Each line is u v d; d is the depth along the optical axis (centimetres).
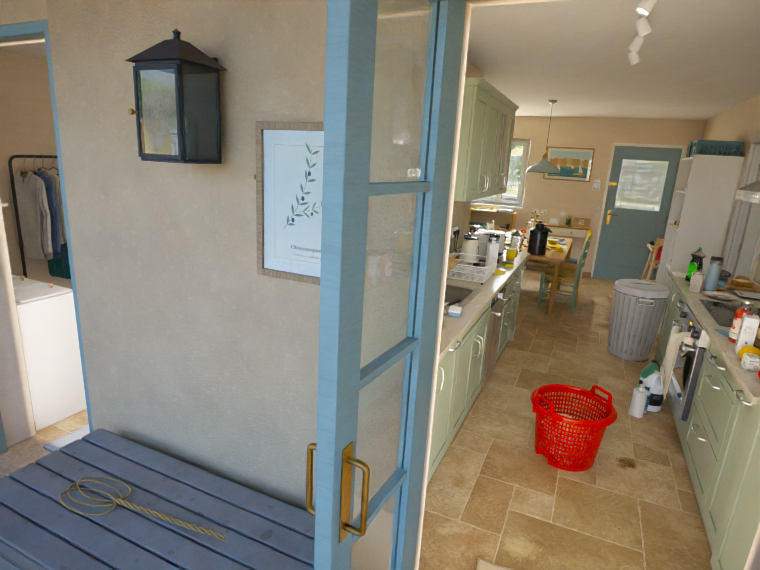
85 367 204.5
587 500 252.7
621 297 438.1
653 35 281.5
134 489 162.0
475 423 322.9
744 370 201.6
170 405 185.5
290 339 153.4
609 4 234.1
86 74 166.1
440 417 241.7
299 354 153.1
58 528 143.3
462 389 282.3
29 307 270.2
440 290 149.1
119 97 161.8
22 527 142.6
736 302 313.0
